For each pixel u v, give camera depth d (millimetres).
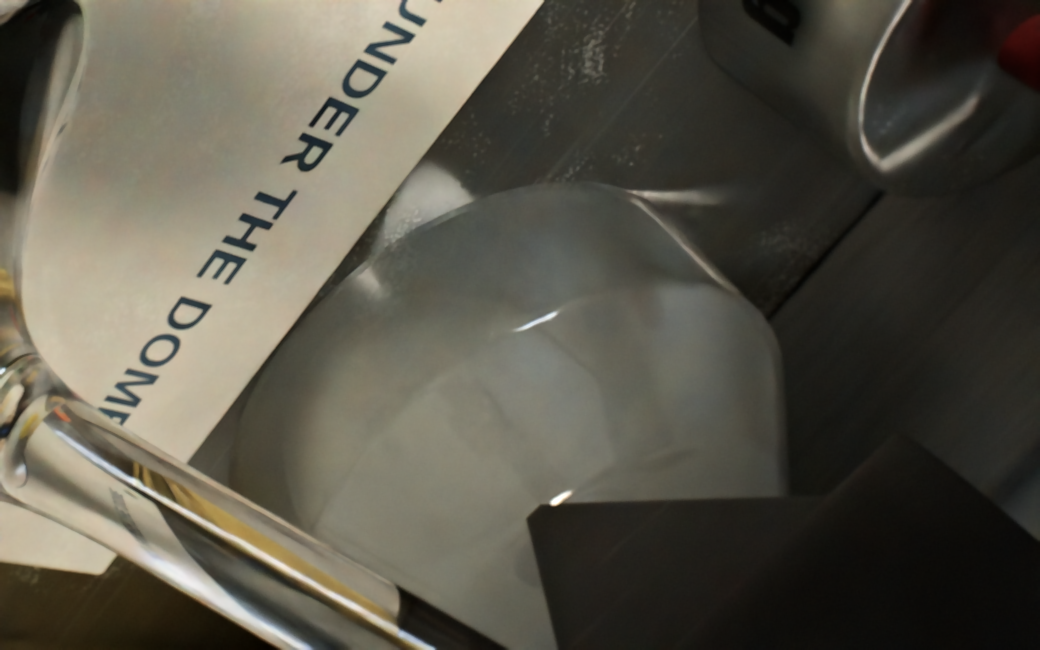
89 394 454
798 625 55
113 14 385
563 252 529
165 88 404
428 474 565
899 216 576
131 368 455
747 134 534
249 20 404
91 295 433
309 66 421
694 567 87
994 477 532
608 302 554
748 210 558
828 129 460
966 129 469
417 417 545
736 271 575
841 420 570
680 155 526
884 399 562
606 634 90
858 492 57
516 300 532
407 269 501
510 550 614
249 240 447
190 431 481
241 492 527
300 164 439
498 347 542
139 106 404
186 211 431
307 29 413
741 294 584
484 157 488
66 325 435
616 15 477
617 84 494
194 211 432
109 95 398
